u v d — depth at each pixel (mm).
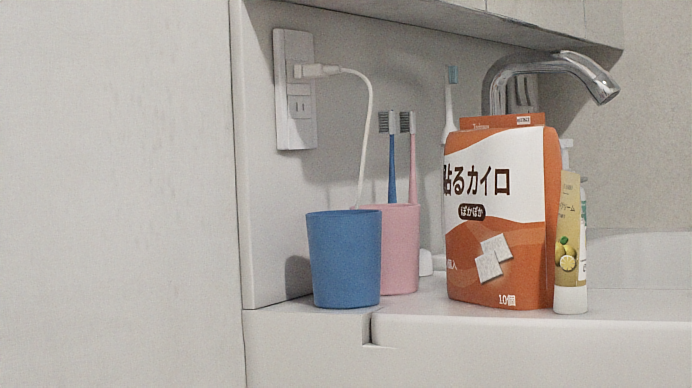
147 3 922
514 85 1679
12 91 780
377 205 1162
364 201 1246
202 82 995
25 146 793
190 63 978
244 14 1029
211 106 1007
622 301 990
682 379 857
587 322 895
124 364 891
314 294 1046
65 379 827
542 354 912
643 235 1650
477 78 1566
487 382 936
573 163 1801
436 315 966
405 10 1215
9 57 777
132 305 903
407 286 1108
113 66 883
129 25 901
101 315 867
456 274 1041
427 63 1408
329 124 1175
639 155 1748
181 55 966
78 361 841
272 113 1073
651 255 1645
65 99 832
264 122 1060
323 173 1162
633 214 1760
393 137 1206
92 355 856
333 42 1184
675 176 1723
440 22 1354
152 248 928
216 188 1014
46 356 809
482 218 995
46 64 812
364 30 1250
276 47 1071
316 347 1012
